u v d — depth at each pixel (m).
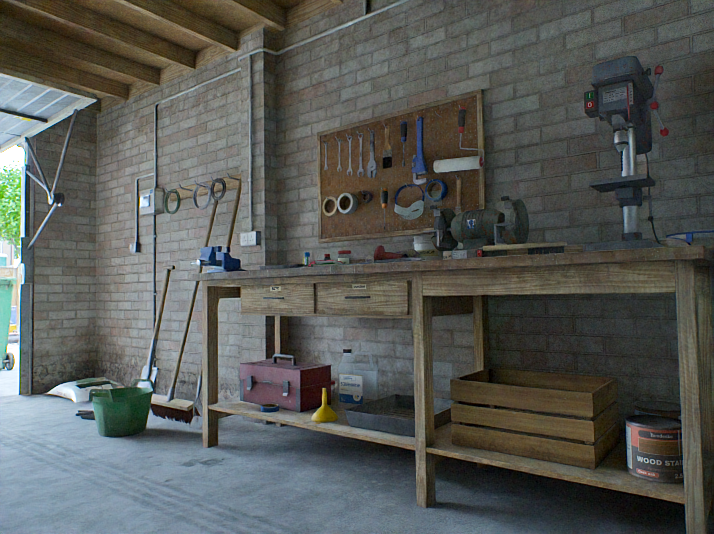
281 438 2.850
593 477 1.582
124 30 3.421
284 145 3.255
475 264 1.764
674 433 1.532
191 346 3.790
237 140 3.533
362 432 2.131
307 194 3.125
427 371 1.942
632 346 2.043
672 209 1.972
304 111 3.157
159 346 4.041
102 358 4.576
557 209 2.231
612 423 1.847
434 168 2.500
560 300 2.214
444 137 2.542
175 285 3.931
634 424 1.586
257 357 3.205
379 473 2.276
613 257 1.504
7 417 3.453
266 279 2.451
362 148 2.847
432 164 2.579
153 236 4.079
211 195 3.575
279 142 3.283
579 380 2.008
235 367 3.487
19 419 3.391
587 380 1.991
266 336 3.172
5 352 5.718
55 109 3.752
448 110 2.532
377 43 2.836
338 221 2.938
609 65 1.705
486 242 1.955
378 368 2.778
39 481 2.243
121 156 4.464
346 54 2.967
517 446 1.793
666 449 1.531
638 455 1.575
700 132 1.924
